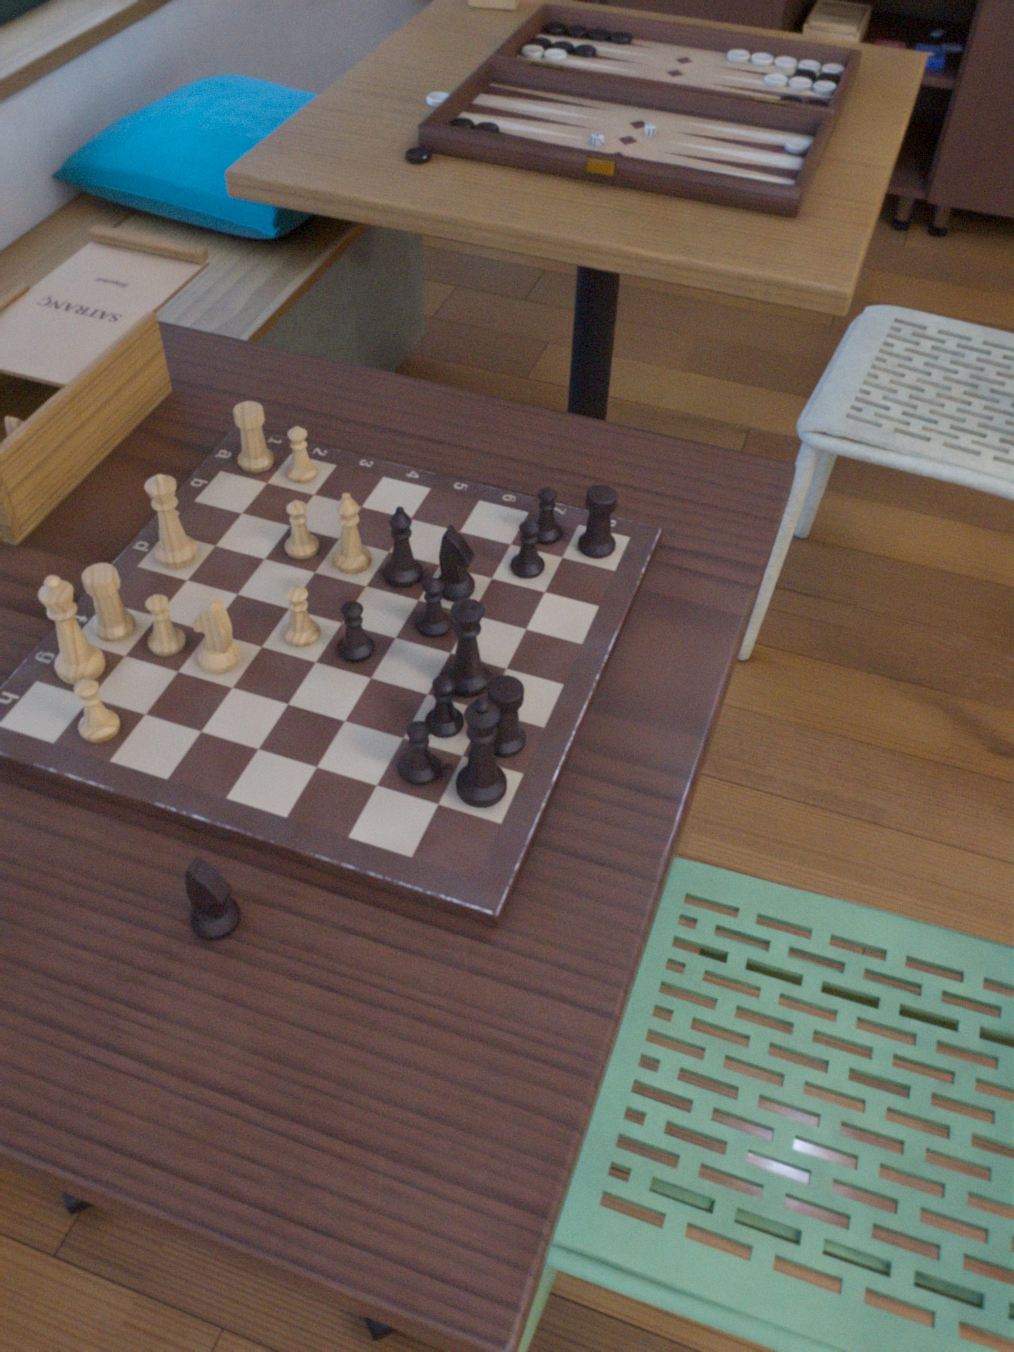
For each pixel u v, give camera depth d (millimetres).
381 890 689
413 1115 599
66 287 1009
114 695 769
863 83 1556
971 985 993
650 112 1458
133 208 1973
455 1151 587
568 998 645
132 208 1973
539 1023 635
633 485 957
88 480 944
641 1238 848
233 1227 560
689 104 1445
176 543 845
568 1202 866
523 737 744
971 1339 1216
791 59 1573
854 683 1847
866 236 1262
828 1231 857
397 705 769
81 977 646
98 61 1970
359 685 780
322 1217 564
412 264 2267
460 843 696
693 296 2652
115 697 768
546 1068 617
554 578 857
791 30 2726
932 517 2133
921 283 2718
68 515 914
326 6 2623
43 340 951
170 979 647
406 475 936
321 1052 620
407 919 676
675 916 1032
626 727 780
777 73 1556
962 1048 959
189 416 1007
